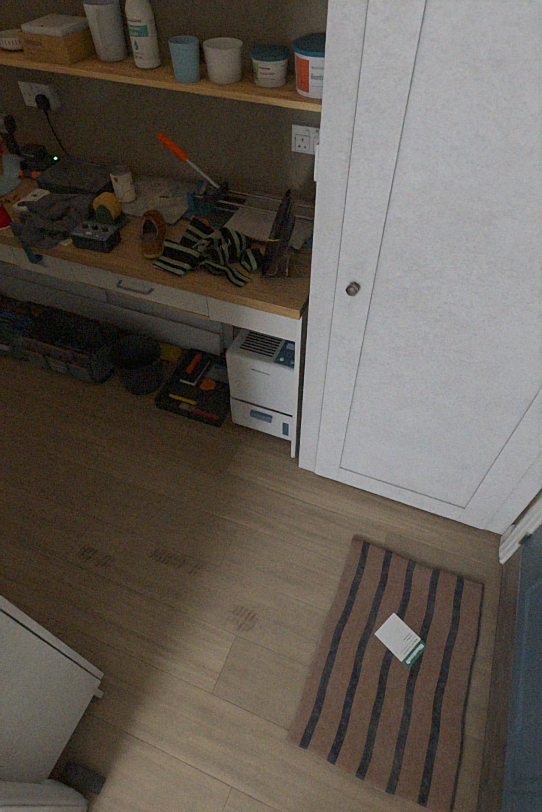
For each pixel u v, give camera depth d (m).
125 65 1.603
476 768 1.450
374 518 1.965
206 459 2.146
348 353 1.498
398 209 1.120
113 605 1.749
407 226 1.141
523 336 1.238
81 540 1.906
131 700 1.562
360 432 1.774
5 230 1.760
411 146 1.012
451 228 1.106
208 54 1.442
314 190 1.812
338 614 1.721
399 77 0.925
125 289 1.694
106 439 2.215
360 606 1.740
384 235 1.179
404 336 1.380
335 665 1.619
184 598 1.765
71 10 1.666
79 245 1.677
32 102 1.945
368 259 1.234
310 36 1.409
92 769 1.449
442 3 0.831
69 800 1.276
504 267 1.126
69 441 2.208
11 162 2.010
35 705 1.198
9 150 2.002
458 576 1.807
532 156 0.945
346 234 1.206
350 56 0.940
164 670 1.616
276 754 1.471
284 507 1.997
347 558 1.859
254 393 2.023
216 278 1.577
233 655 1.645
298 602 1.756
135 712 1.541
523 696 1.307
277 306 1.493
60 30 1.544
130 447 2.187
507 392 1.388
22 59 1.643
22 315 2.652
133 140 1.943
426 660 1.630
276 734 1.504
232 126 1.751
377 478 1.949
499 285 1.162
